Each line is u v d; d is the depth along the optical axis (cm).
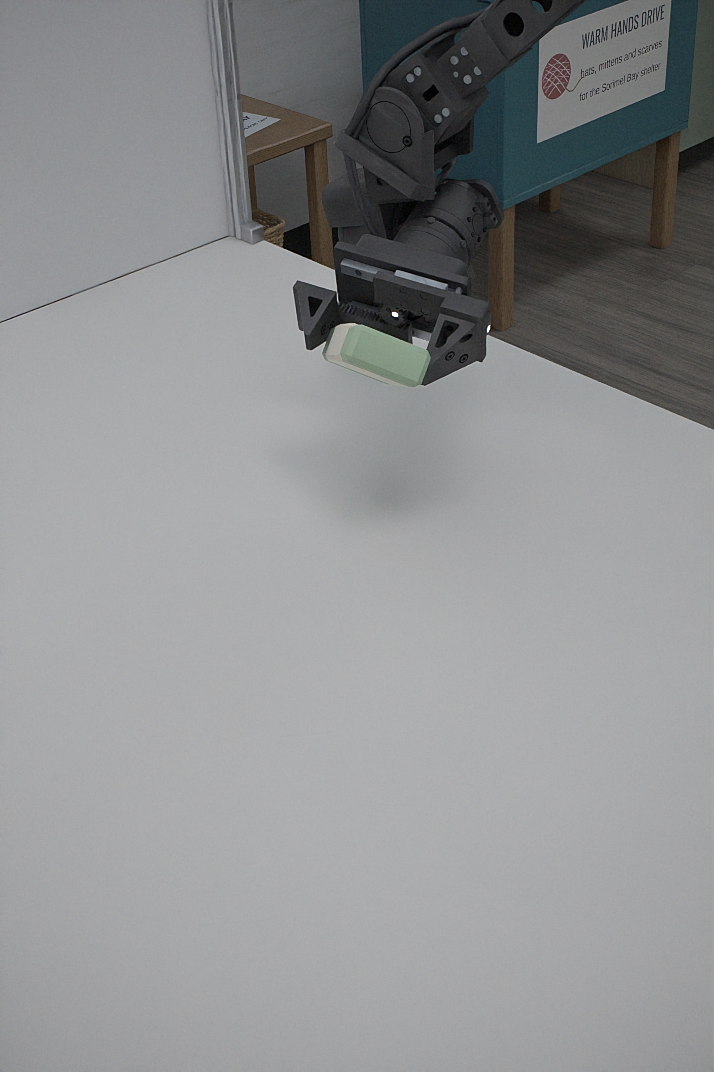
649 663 102.4
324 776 94.5
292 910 85.6
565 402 132.5
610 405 131.7
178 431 131.2
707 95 380.5
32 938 84.8
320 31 331.1
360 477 123.7
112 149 151.9
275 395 135.8
